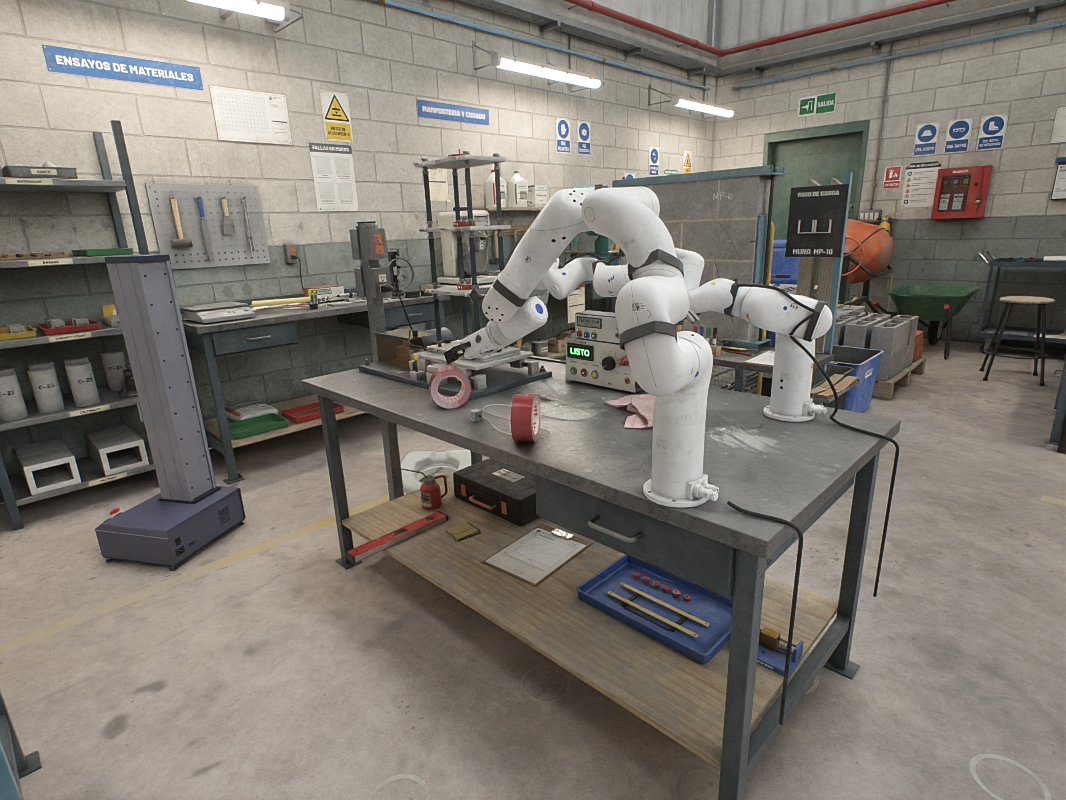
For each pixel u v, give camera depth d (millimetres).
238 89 3413
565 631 1601
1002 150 5369
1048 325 5422
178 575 2295
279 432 3298
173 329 2384
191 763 1472
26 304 2921
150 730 1575
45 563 2415
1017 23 5109
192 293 3438
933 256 5919
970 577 2107
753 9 6613
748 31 6703
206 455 2572
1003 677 1651
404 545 2068
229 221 3463
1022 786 1337
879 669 1696
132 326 2301
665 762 1429
